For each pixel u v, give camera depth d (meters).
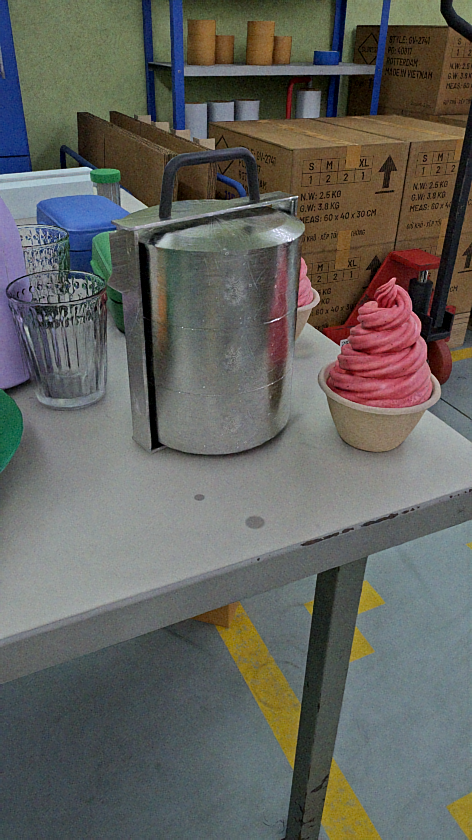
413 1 2.843
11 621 0.345
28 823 0.941
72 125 2.500
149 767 1.015
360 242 1.963
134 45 2.455
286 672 1.169
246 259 0.397
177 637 1.232
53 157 2.528
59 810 0.957
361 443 0.482
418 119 2.357
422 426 0.523
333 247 1.929
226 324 0.417
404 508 0.434
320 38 2.747
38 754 1.030
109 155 2.070
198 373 0.436
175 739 1.055
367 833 0.936
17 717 1.084
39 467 0.466
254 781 0.999
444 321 1.945
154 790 0.984
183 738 1.057
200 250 0.390
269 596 1.325
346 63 2.676
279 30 2.658
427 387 0.463
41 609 0.353
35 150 2.488
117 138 1.964
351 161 1.810
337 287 2.009
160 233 0.406
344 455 0.485
